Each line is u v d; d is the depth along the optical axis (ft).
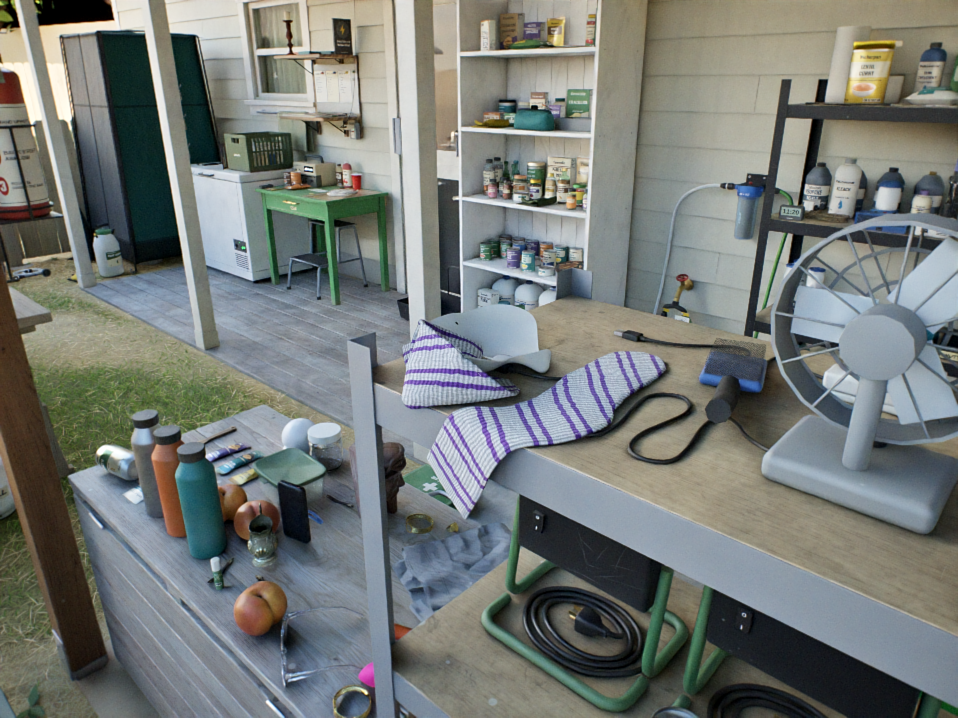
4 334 4.945
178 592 4.259
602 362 2.485
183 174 12.232
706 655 2.910
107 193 19.173
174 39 18.510
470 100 12.384
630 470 1.825
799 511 1.650
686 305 11.853
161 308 15.832
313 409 11.100
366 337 2.435
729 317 11.376
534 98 11.898
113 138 17.858
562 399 2.188
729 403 1.909
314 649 3.793
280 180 17.472
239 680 3.907
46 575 5.588
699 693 2.729
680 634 2.956
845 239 8.413
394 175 15.945
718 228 11.111
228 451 5.761
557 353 2.611
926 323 1.598
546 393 2.242
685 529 1.633
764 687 2.727
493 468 1.963
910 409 1.672
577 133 10.792
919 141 8.943
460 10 11.690
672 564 1.688
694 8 10.420
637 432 2.023
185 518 4.415
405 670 2.840
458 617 3.120
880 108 7.790
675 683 2.775
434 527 4.821
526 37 12.154
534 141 12.911
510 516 8.260
